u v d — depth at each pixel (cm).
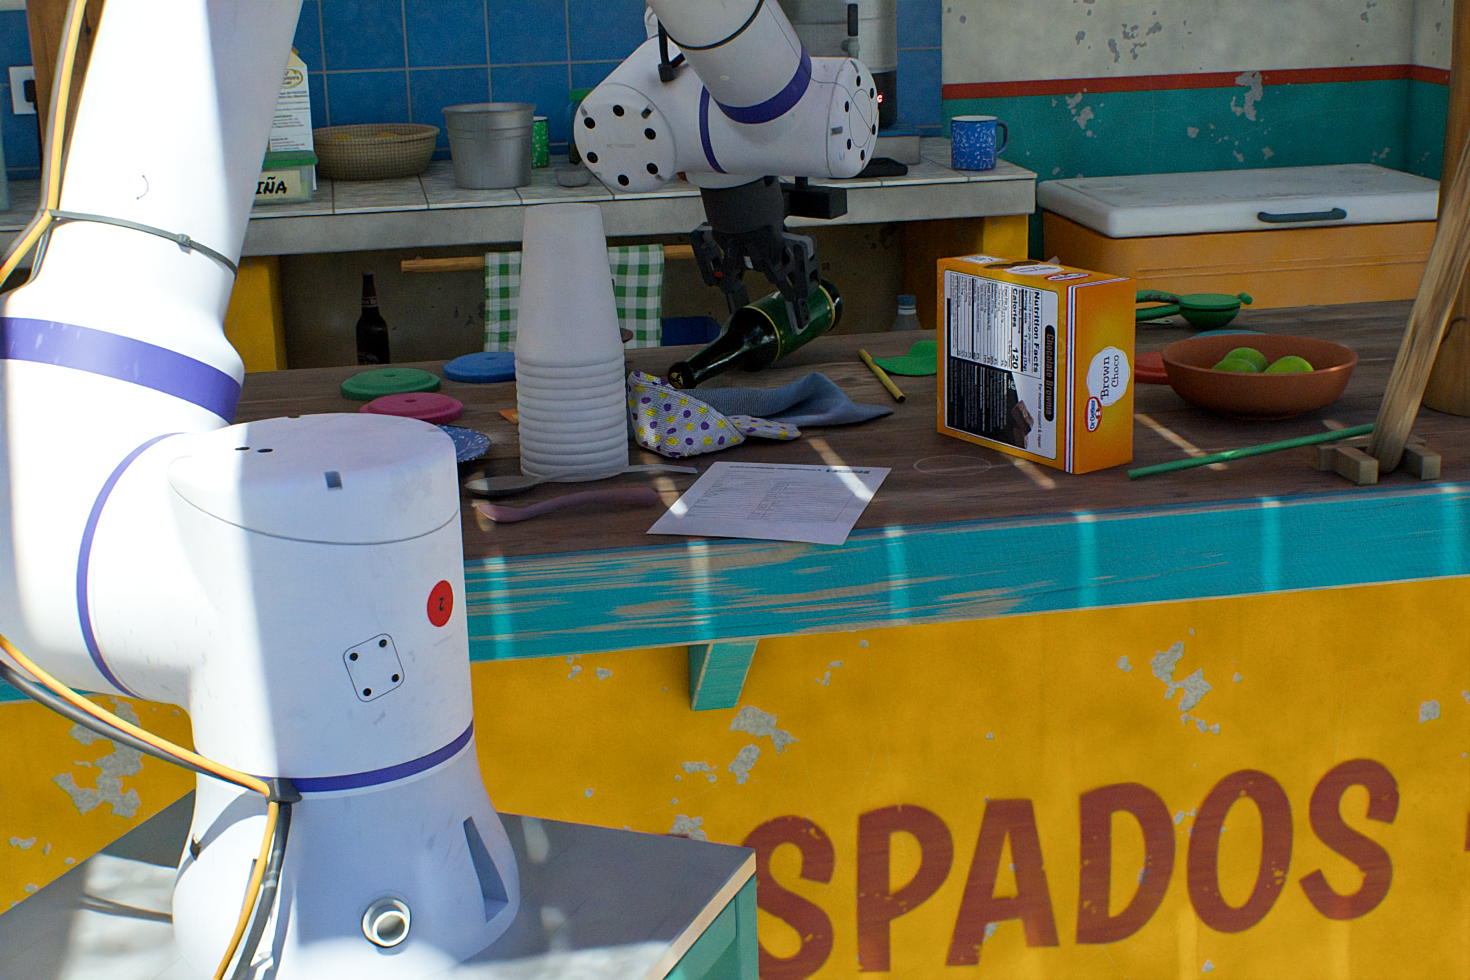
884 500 167.3
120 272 128.0
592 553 155.9
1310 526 165.3
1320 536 165.7
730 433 181.7
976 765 186.2
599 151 187.0
